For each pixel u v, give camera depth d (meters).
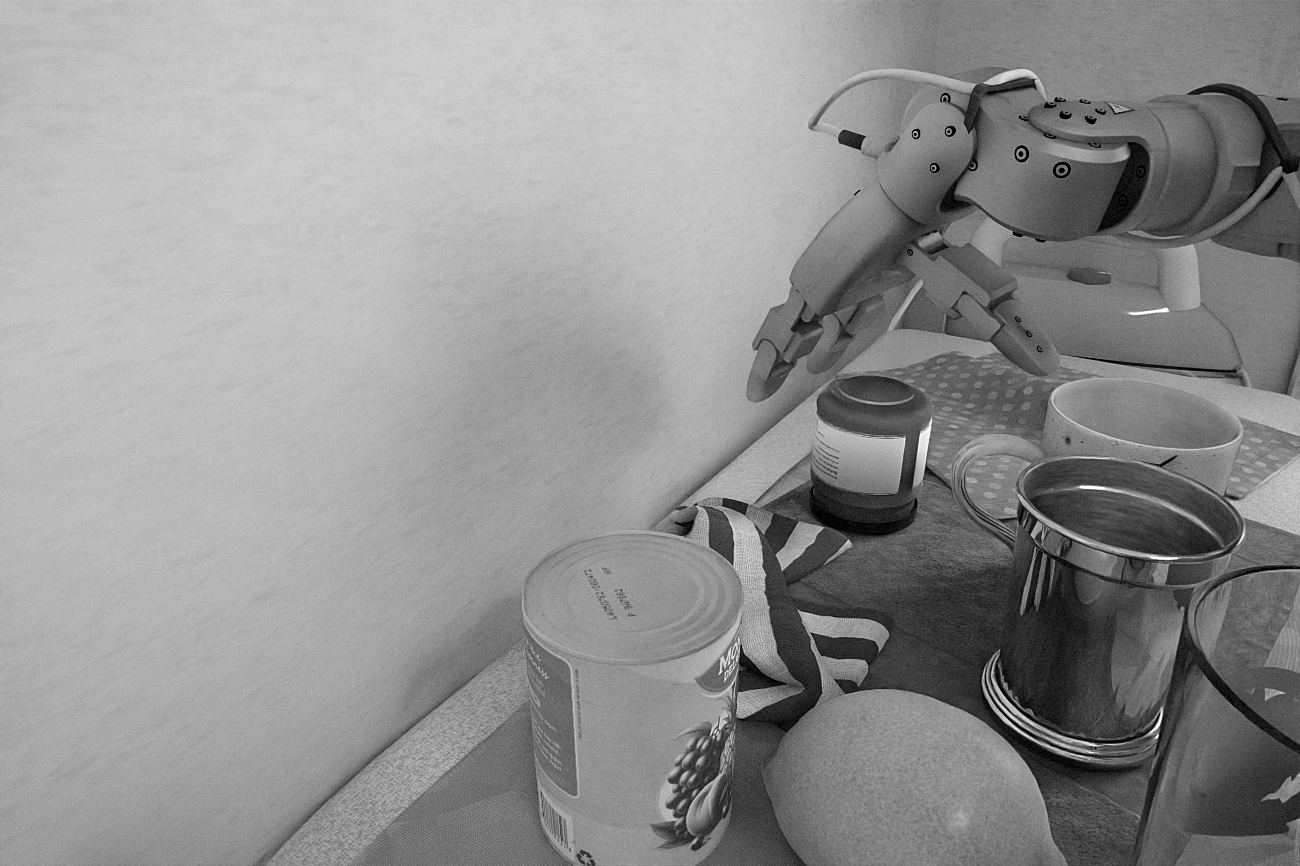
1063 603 0.325
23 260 0.240
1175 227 0.401
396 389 0.377
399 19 0.332
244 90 0.285
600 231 0.481
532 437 0.471
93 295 0.259
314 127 0.312
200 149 0.277
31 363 0.248
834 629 0.424
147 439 0.285
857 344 0.936
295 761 0.374
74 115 0.242
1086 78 0.877
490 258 0.409
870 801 0.264
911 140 0.406
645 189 0.510
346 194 0.331
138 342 0.274
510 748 0.363
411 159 0.354
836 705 0.296
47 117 0.236
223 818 0.346
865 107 0.795
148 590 0.297
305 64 0.302
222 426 0.308
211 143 0.280
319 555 0.361
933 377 0.741
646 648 0.267
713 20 0.531
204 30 0.269
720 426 0.678
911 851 0.255
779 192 0.673
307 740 0.378
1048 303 0.837
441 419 0.406
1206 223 0.394
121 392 0.273
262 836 0.367
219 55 0.275
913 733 0.274
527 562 0.493
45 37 0.231
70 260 0.251
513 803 0.336
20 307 0.242
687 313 0.589
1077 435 0.395
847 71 0.738
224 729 0.338
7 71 0.225
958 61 0.936
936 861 0.253
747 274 0.657
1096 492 0.372
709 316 0.619
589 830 0.297
